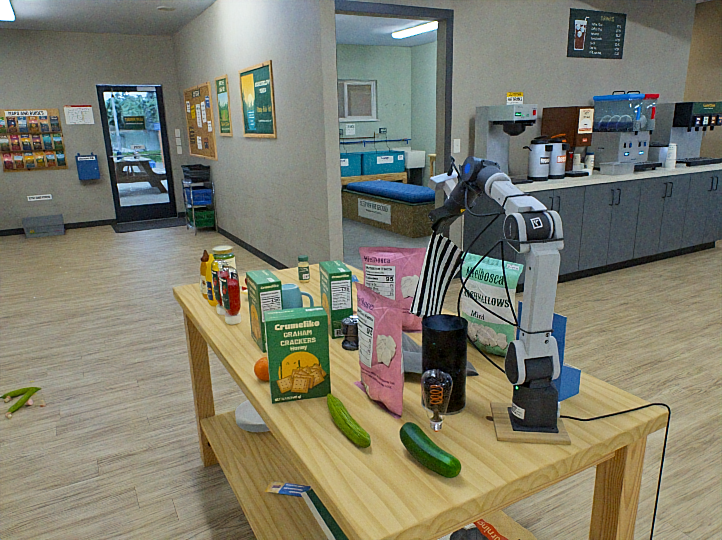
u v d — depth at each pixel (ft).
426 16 13.827
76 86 25.033
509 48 15.354
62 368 10.941
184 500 6.977
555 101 16.669
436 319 3.998
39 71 24.221
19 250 21.881
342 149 32.294
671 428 8.258
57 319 13.781
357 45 31.250
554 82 16.471
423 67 32.195
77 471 7.631
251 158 18.581
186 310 6.416
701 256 18.019
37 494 7.173
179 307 14.429
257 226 19.180
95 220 26.702
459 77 14.758
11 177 24.620
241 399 9.501
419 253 5.191
